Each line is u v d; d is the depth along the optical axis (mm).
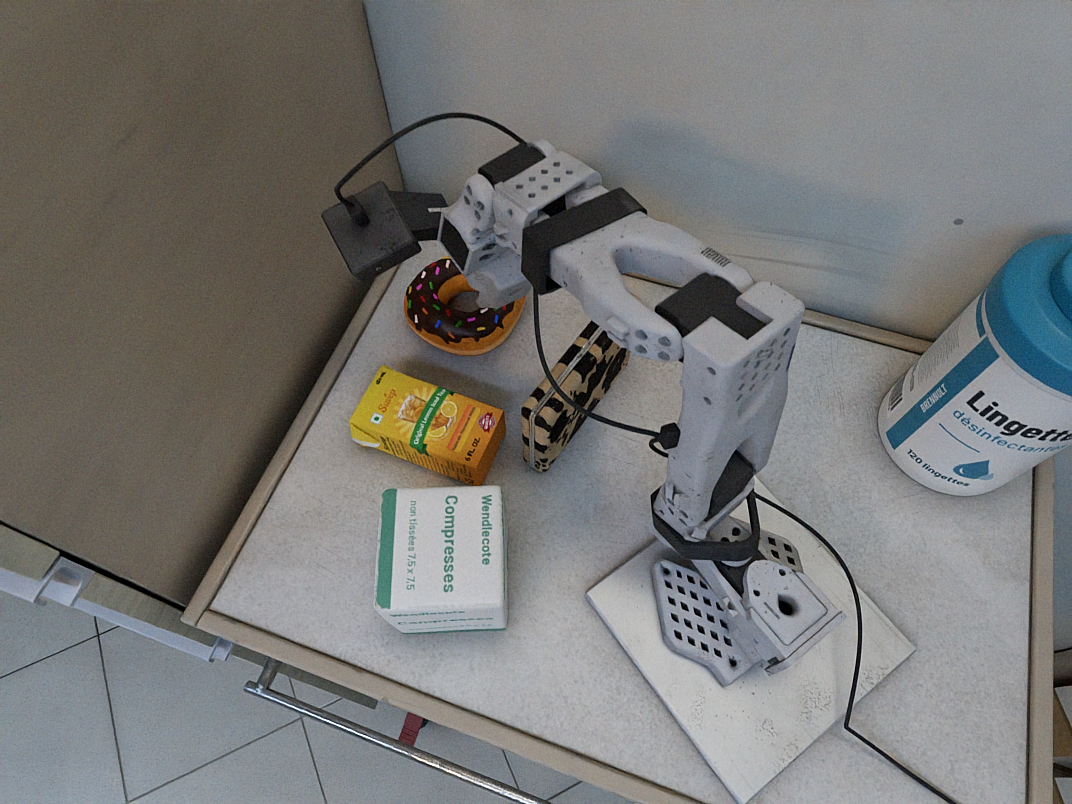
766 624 402
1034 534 504
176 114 359
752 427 336
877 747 431
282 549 505
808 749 442
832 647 462
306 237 511
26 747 1201
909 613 481
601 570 496
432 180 627
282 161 456
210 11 360
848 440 542
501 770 1179
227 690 1241
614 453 538
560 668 466
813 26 404
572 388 466
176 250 388
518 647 472
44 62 285
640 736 446
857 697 448
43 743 1204
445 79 526
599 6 437
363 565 499
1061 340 375
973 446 460
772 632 399
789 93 443
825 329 591
